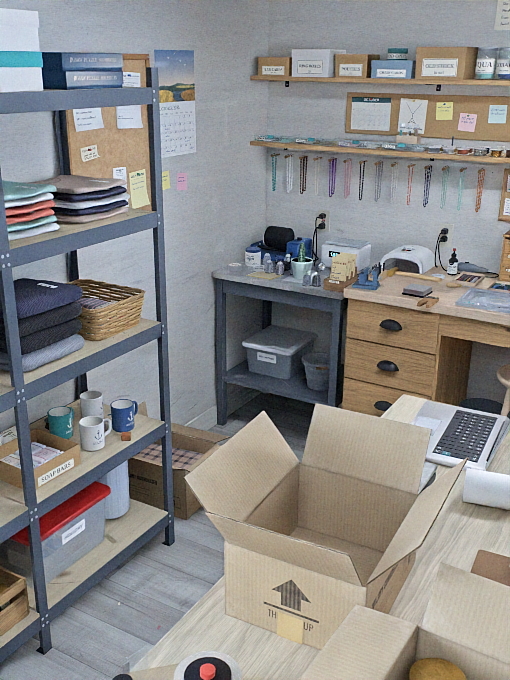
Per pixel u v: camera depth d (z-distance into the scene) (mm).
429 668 1116
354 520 1548
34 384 2223
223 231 3788
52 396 2946
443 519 1658
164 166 3281
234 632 1327
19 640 2380
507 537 1599
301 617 1284
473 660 1121
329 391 3627
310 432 1571
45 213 2224
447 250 3671
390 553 1237
